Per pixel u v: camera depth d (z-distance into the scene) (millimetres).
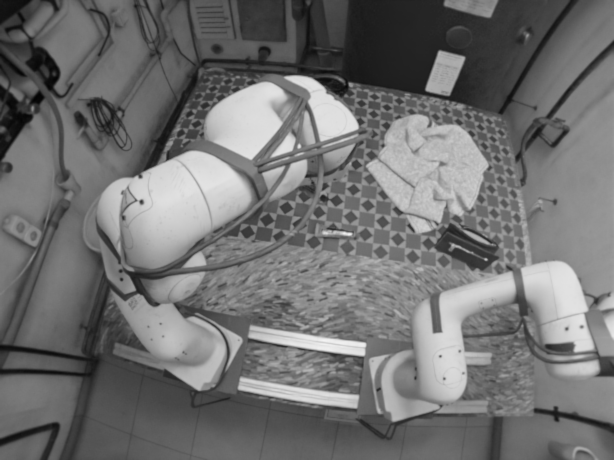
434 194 881
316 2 1776
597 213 977
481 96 1213
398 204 893
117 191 351
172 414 1410
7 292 929
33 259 1050
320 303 795
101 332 751
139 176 260
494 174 959
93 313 1414
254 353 743
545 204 1351
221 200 288
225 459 1325
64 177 1152
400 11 958
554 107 1099
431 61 1067
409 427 1389
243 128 319
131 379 1474
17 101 770
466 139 961
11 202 913
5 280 919
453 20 886
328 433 1389
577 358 318
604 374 310
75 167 1238
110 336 748
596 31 1044
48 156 1058
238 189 298
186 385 1478
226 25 1943
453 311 456
